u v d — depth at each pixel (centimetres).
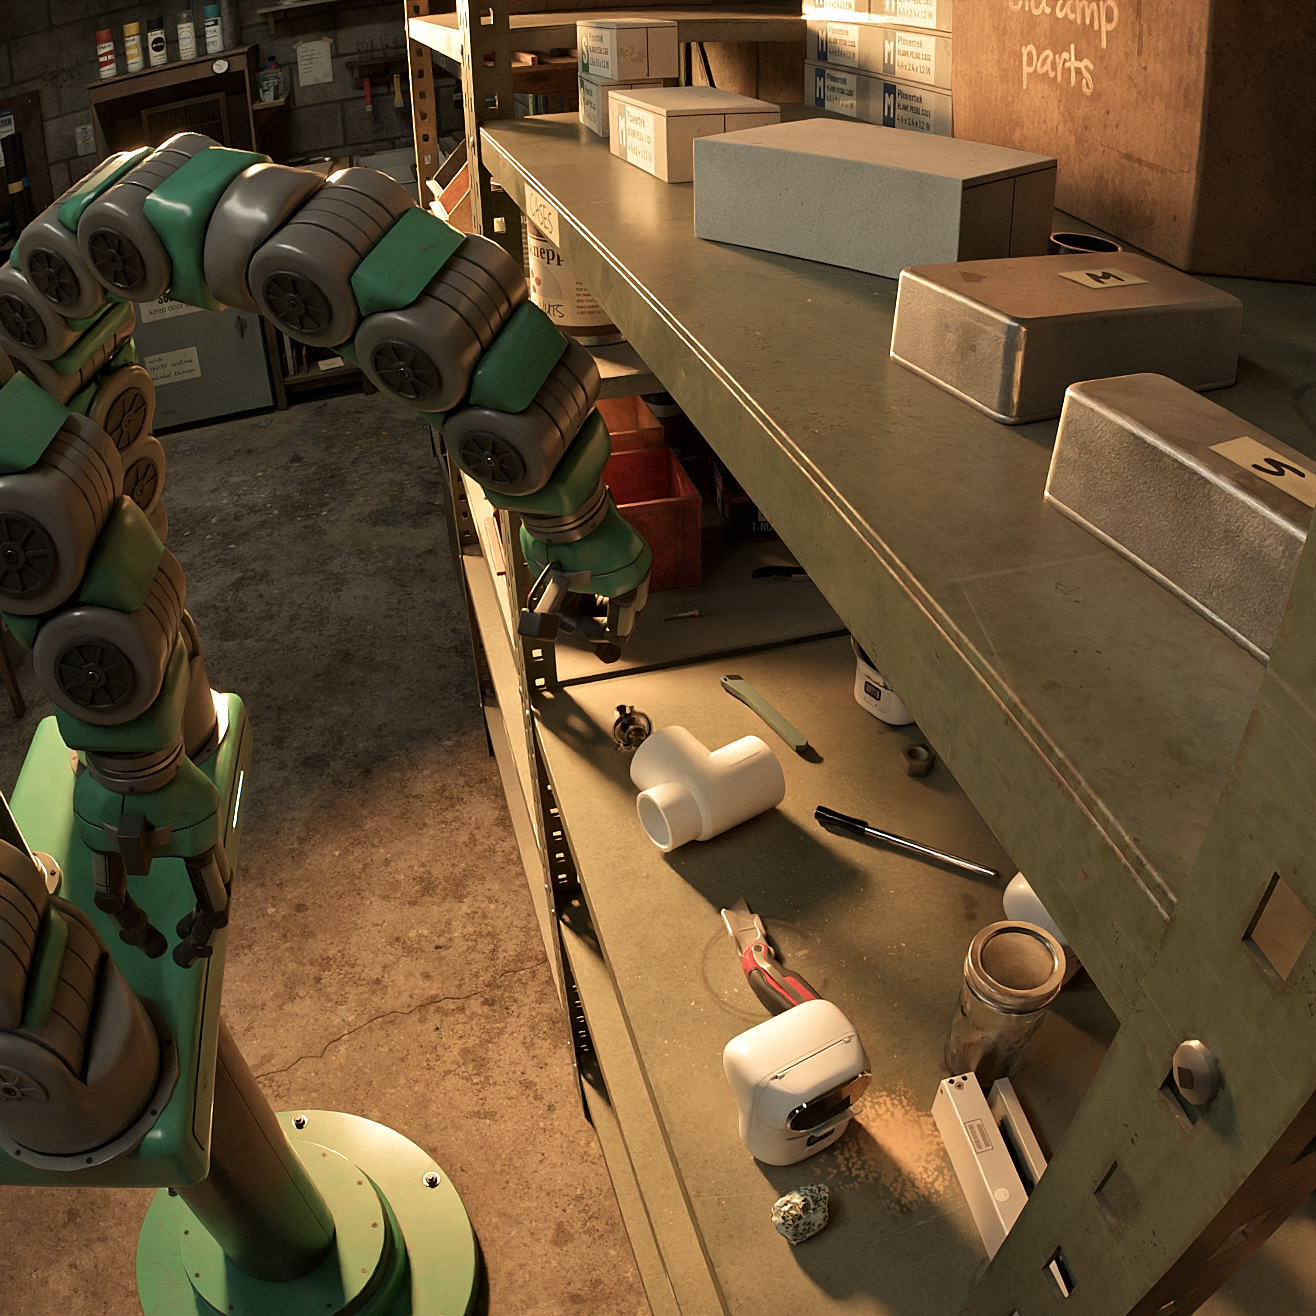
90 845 57.6
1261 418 30.3
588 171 60.5
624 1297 138.1
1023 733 19.2
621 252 44.2
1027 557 23.3
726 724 113.6
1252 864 12.8
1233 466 20.3
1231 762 17.6
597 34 70.1
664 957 89.2
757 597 132.9
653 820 99.8
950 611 21.6
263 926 196.5
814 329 35.5
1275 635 19.3
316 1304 122.8
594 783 106.9
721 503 146.0
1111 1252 17.0
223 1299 121.9
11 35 332.9
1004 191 39.4
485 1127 162.4
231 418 399.9
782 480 29.4
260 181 56.0
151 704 50.9
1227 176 41.0
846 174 39.4
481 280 58.9
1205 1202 14.1
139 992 79.9
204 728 104.4
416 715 248.1
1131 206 46.6
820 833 100.4
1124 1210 66.8
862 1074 67.8
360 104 401.3
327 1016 179.9
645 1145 107.8
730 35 85.1
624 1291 138.9
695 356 35.0
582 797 105.3
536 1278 140.7
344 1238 131.6
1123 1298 16.6
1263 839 12.6
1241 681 19.5
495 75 81.5
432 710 249.5
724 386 32.7
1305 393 32.5
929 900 93.1
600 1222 148.5
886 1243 67.0
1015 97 54.7
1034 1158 67.6
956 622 21.3
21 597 45.5
